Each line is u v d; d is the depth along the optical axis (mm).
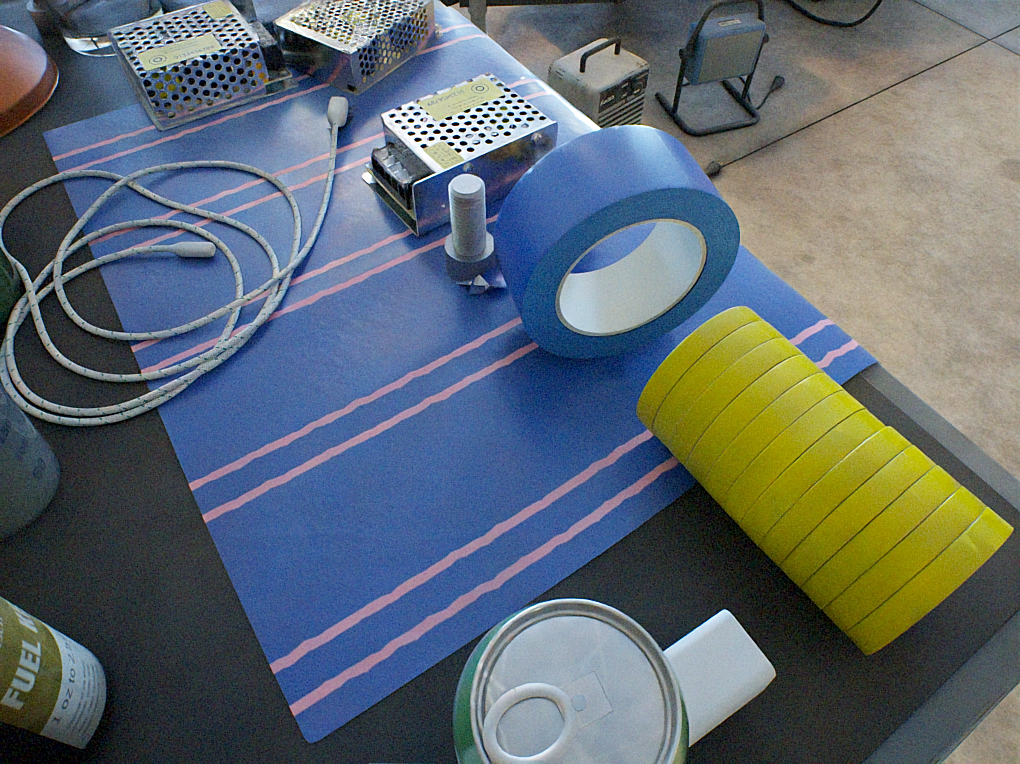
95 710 276
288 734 289
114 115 532
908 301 1604
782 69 2156
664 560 336
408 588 325
